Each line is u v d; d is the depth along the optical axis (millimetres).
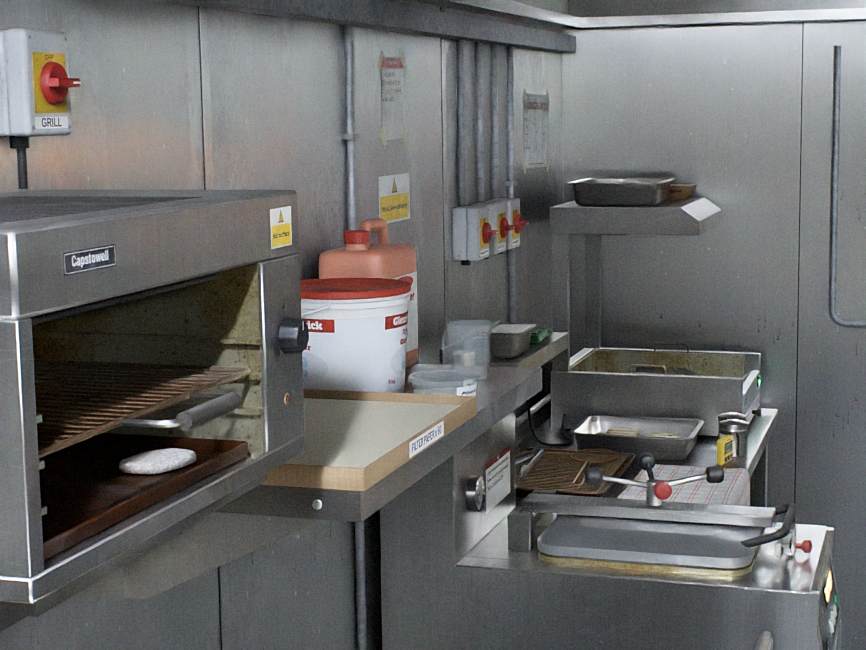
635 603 3007
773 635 2933
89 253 1372
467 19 3603
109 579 2185
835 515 4686
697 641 2980
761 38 4561
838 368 4623
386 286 2653
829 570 3252
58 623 2059
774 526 3356
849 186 4542
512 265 4185
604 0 4663
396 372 2631
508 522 3197
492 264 4054
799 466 4699
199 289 1756
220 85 2480
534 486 3738
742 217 4649
